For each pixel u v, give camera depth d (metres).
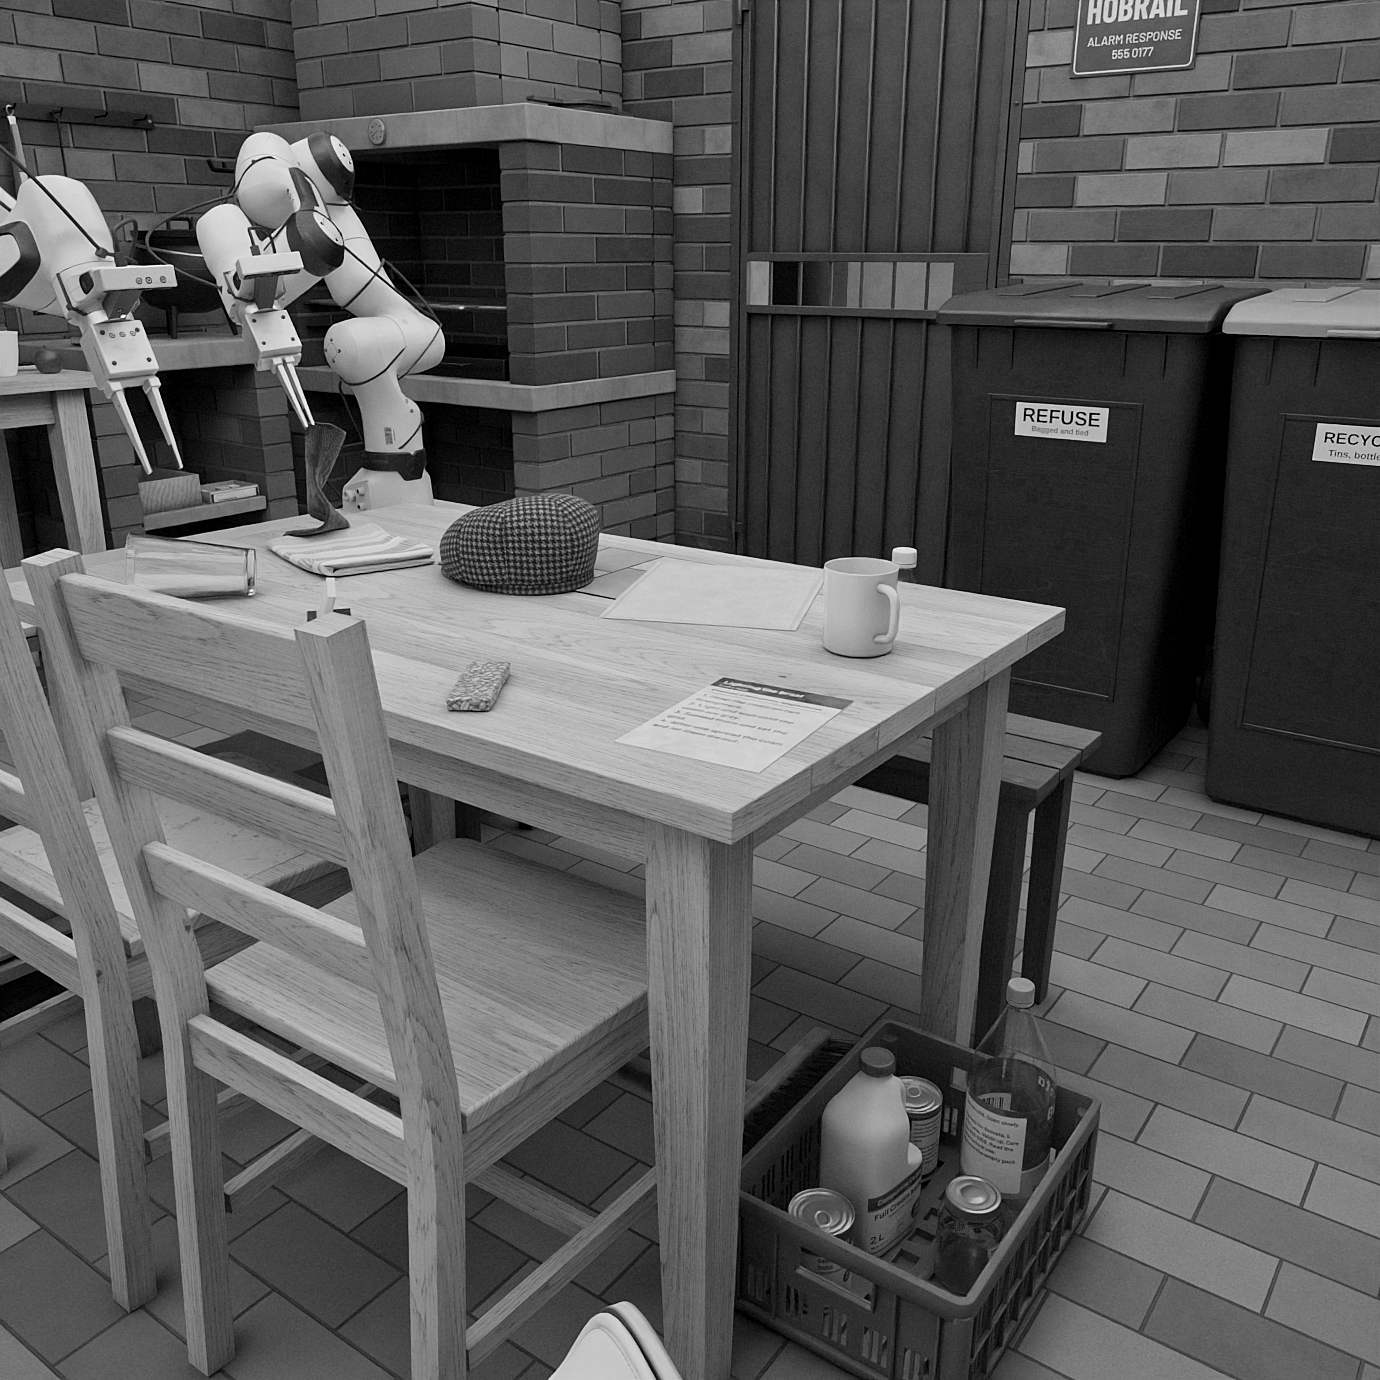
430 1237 1.067
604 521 3.920
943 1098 1.660
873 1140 1.428
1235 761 2.691
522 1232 1.549
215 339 3.614
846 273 4.680
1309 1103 1.785
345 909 1.398
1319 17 2.795
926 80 3.366
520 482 3.692
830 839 2.584
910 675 1.325
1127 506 2.649
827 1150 1.474
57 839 1.244
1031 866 1.954
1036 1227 1.392
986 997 1.855
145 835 1.157
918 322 3.564
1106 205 3.162
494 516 1.601
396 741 1.333
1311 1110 1.770
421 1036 0.998
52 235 1.555
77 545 3.235
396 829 0.931
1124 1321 1.421
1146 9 2.986
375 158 4.018
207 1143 1.285
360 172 4.160
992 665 1.406
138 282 1.507
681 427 4.109
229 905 1.099
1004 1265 1.298
